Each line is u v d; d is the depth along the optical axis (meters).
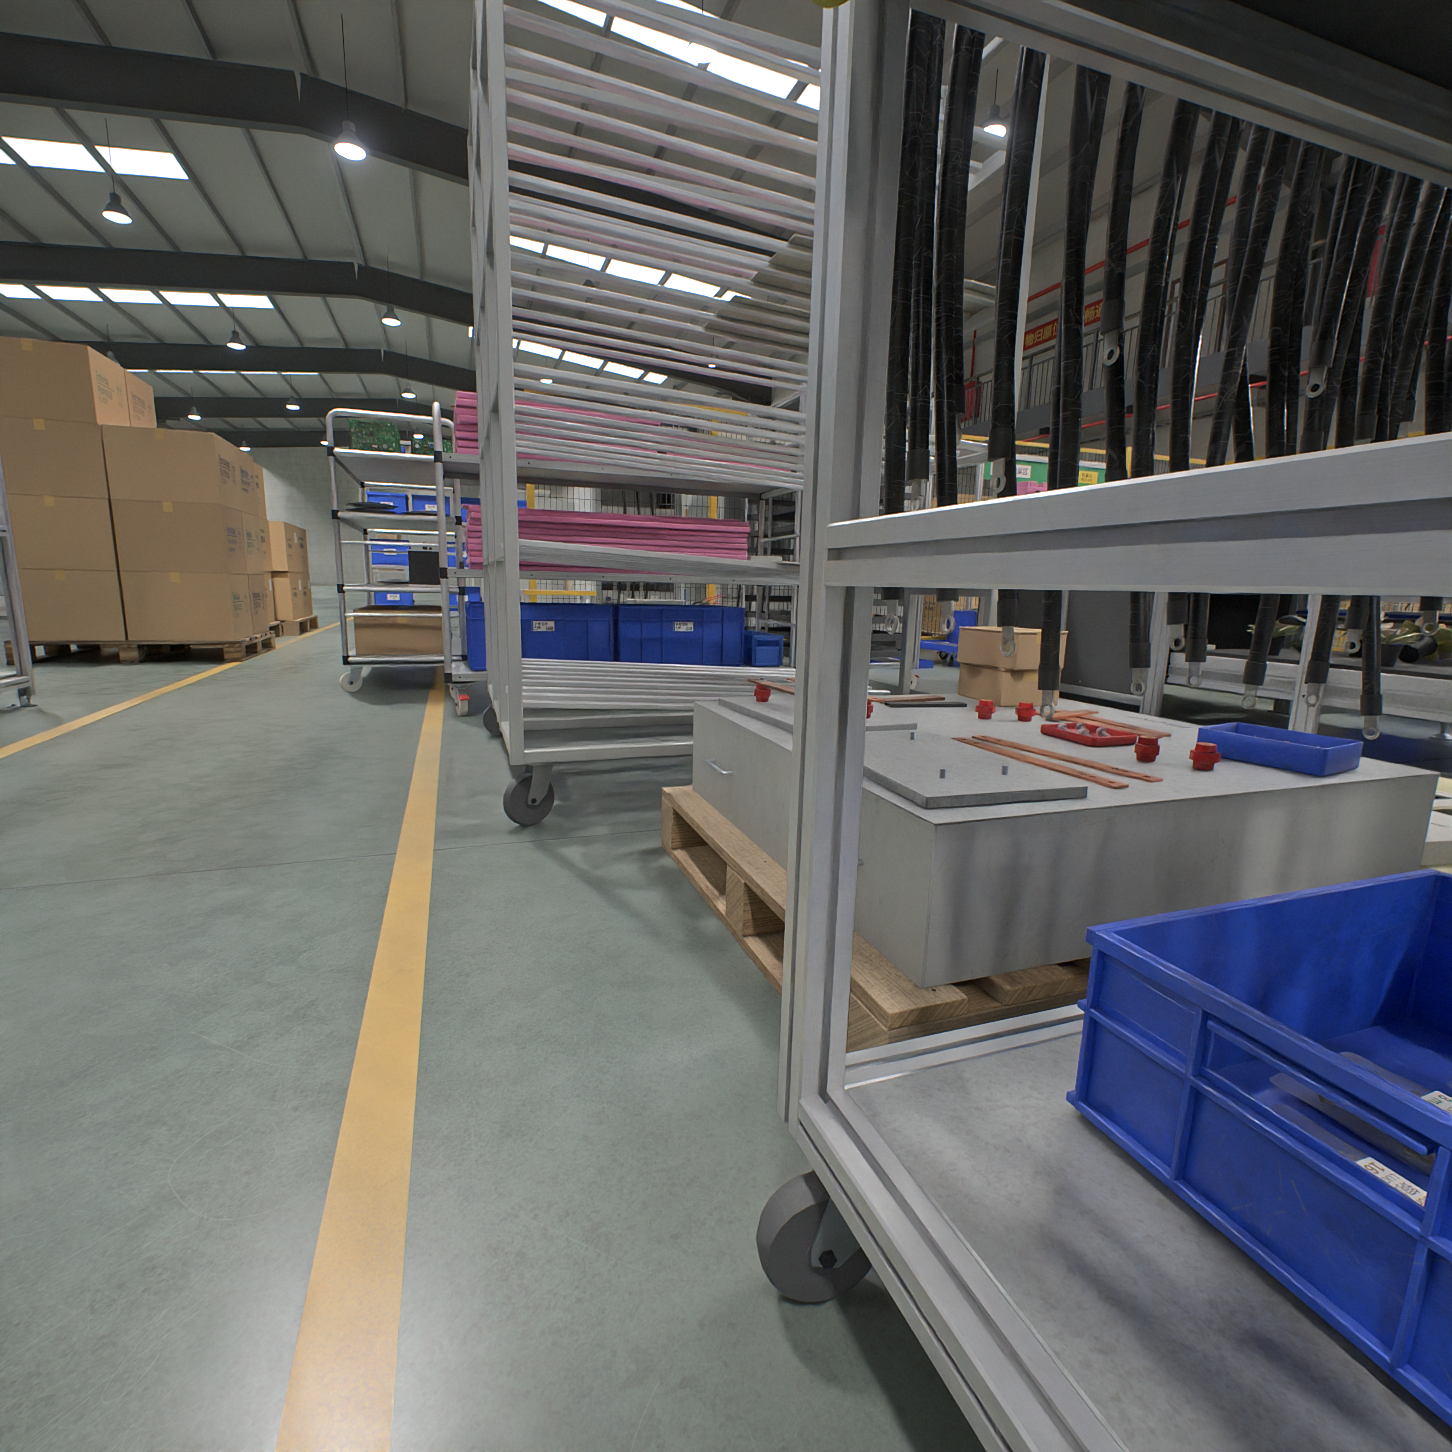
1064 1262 0.434
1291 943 0.601
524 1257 0.623
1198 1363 0.379
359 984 1.034
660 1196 0.688
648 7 1.793
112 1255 0.616
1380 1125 0.365
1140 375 0.692
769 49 1.913
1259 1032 0.419
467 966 1.090
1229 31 0.531
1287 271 0.725
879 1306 0.588
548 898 1.330
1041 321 15.708
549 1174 0.711
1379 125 0.590
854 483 0.501
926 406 0.607
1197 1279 0.425
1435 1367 0.354
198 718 2.900
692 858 1.492
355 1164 0.716
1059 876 0.850
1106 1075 0.532
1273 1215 0.424
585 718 2.063
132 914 1.229
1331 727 3.328
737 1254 0.631
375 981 1.042
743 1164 0.729
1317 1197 0.401
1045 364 15.653
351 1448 0.483
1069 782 0.900
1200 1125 0.464
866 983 0.820
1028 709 1.394
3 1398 0.508
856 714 0.523
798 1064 0.567
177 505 4.516
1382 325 0.777
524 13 1.548
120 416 4.617
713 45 1.585
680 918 1.263
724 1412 0.510
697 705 1.527
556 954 1.131
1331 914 0.613
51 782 1.979
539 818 1.730
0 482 2.899
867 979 0.829
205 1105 0.792
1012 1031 0.666
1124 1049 0.516
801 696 0.535
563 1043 0.913
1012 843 0.817
